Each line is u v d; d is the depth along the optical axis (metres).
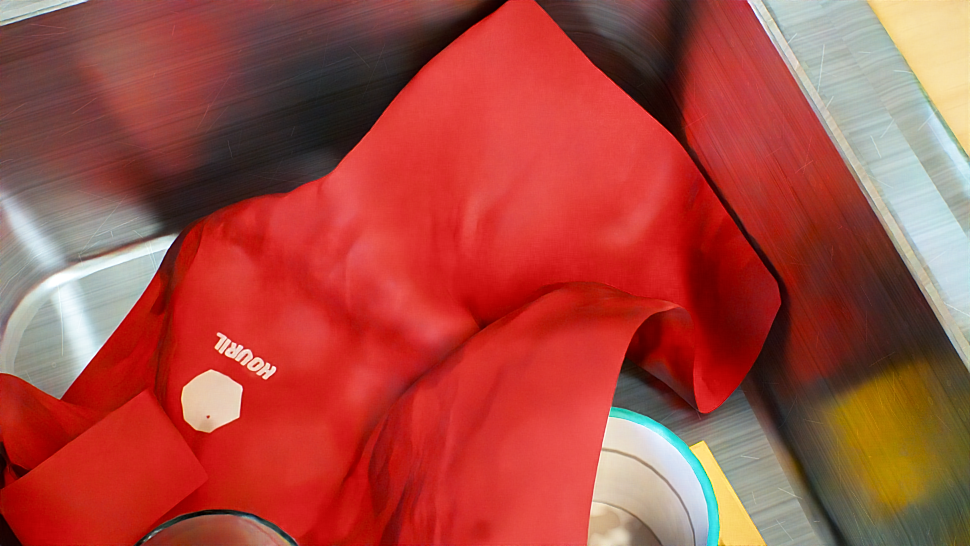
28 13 0.475
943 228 0.426
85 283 0.592
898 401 0.452
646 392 0.565
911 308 0.428
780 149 0.484
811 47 0.461
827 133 0.448
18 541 0.519
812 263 0.485
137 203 0.578
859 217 0.443
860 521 0.506
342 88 0.566
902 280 0.428
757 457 0.550
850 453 0.498
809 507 0.538
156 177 0.569
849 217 0.449
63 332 0.581
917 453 0.450
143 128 0.542
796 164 0.475
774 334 0.533
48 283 0.591
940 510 0.445
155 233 0.599
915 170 0.437
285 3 0.515
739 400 0.562
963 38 0.465
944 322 0.413
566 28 0.581
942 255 0.421
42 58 0.493
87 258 0.594
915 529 0.466
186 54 0.518
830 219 0.463
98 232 0.585
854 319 0.466
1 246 0.560
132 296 0.589
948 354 0.414
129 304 0.587
